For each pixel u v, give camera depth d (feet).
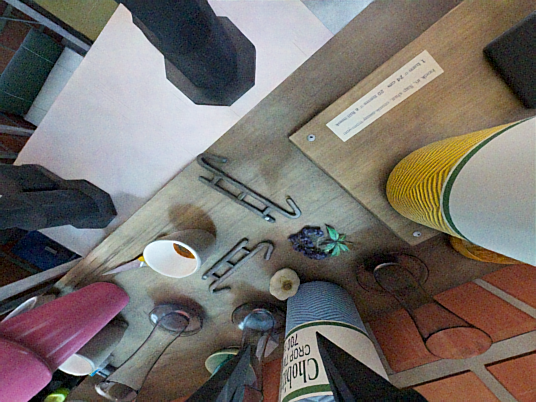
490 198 0.211
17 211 0.850
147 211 0.638
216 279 0.696
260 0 0.767
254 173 0.564
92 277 0.768
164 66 0.876
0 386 0.416
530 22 0.302
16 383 0.436
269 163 0.550
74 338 0.570
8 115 2.889
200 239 0.513
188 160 1.026
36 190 1.023
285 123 0.509
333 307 0.520
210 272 0.687
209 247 0.531
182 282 0.741
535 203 0.172
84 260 0.738
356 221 0.594
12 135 2.654
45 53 2.361
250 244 0.654
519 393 0.404
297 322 0.498
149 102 0.936
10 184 0.963
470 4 0.358
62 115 0.990
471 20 0.366
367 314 0.728
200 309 0.787
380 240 0.612
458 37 0.376
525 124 0.219
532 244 0.187
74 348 0.572
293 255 0.657
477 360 0.489
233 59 0.786
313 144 0.468
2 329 0.498
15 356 0.452
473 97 0.409
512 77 0.378
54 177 1.091
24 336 0.496
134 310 0.820
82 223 1.192
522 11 0.356
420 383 0.516
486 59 0.385
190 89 0.876
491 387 0.437
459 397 0.450
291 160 0.542
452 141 0.322
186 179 0.587
